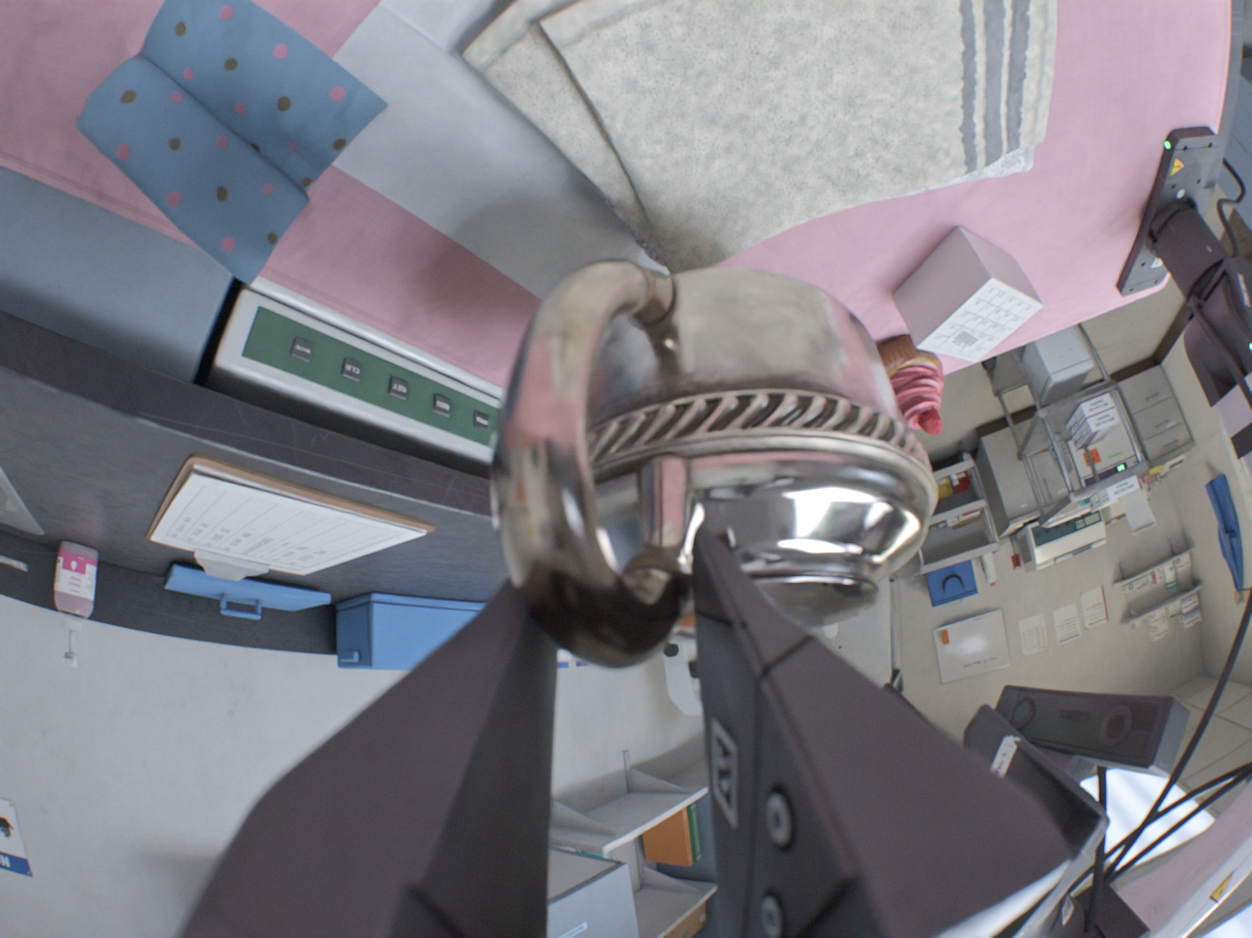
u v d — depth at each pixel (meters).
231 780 0.524
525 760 0.059
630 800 1.215
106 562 0.455
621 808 1.144
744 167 0.173
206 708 0.546
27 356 0.117
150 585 0.518
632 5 0.105
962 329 0.254
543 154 0.182
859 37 0.111
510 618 0.063
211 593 0.555
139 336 0.207
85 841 0.225
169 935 0.247
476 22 0.118
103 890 0.197
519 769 0.056
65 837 0.194
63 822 0.207
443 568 0.576
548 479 0.059
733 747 0.059
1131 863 0.094
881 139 0.154
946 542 3.206
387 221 0.199
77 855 0.194
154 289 0.218
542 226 0.222
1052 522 1.585
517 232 0.223
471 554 0.522
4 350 0.100
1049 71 0.104
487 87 0.146
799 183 0.178
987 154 0.148
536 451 0.060
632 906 0.748
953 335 0.261
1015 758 0.104
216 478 0.260
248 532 0.364
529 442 0.060
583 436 0.065
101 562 0.448
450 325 0.281
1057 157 0.160
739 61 0.126
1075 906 0.087
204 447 0.229
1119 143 0.131
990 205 0.206
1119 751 0.095
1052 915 0.084
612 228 0.229
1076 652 2.307
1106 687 2.048
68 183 0.091
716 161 0.169
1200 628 1.561
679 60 0.126
